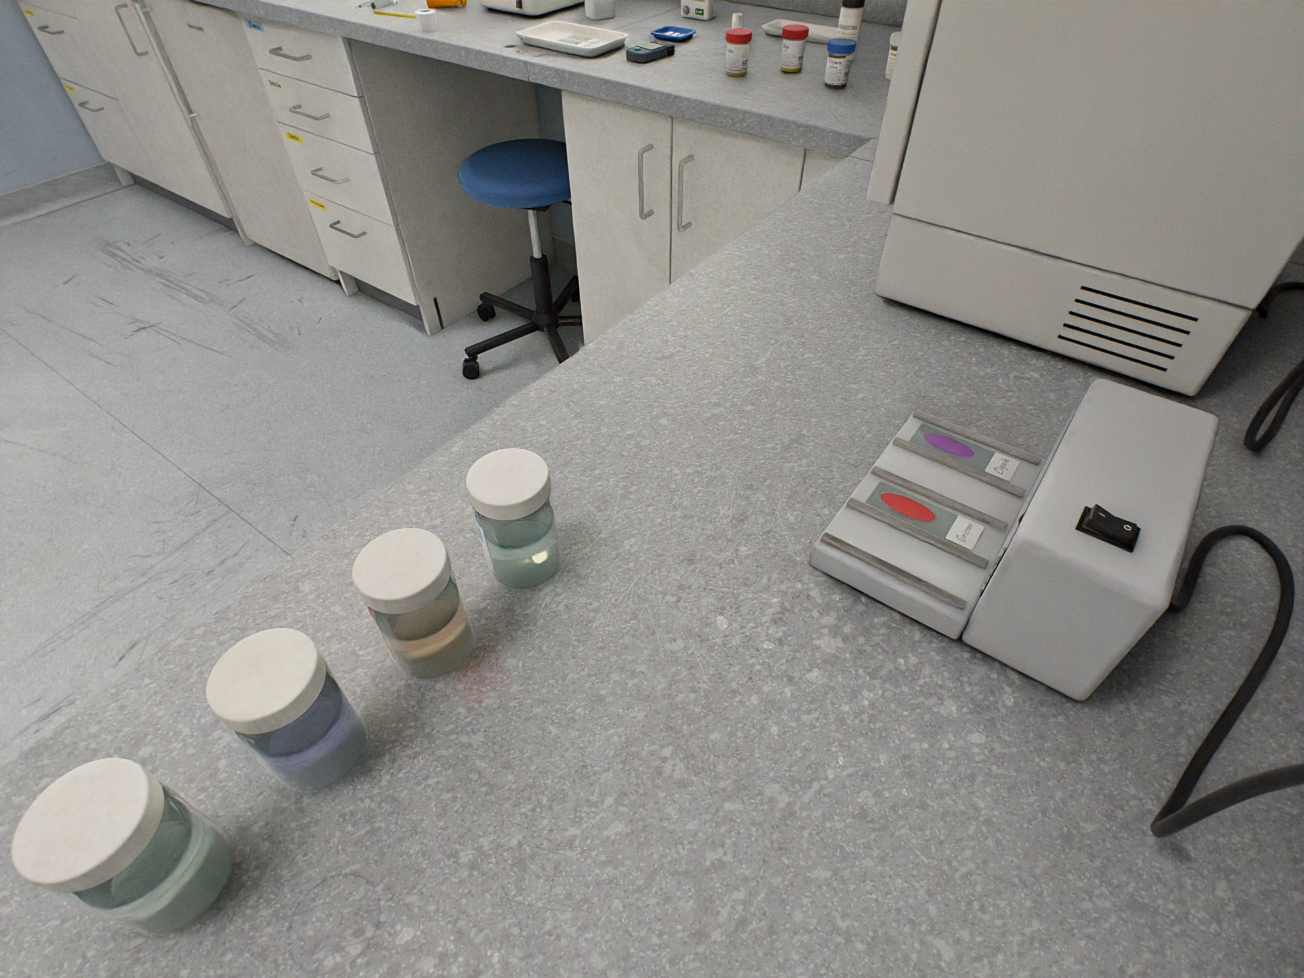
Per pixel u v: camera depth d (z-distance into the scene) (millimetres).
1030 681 436
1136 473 406
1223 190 519
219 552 1680
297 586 492
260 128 2187
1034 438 592
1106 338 626
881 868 363
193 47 2147
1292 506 535
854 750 406
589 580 493
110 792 306
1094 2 502
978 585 450
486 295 2296
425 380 2145
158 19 2174
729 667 445
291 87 1931
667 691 434
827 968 333
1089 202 574
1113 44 509
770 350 685
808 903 352
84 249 2761
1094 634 378
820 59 1359
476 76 2035
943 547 469
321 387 2126
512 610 476
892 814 381
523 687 436
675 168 1338
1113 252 585
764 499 546
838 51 1187
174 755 409
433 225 2133
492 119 2144
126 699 434
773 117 1145
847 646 454
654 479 563
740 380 652
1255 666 435
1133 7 491
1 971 336
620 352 685
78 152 3025
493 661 449
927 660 447
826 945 339
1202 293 564
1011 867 362
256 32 1881
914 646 454
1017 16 532
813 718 420
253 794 392
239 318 2400
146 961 338
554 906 352
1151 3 484
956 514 493
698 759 404
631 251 1530
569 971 333
